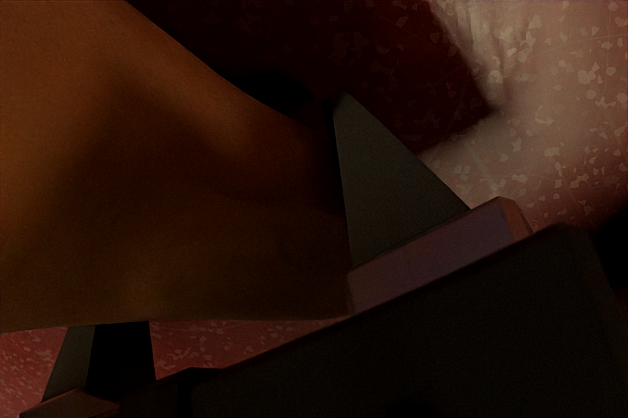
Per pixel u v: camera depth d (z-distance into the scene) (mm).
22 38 58
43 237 64
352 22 102
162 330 151
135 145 70
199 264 81
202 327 149
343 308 103
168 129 74
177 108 76
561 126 113
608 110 110
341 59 106
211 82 85
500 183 122
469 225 64
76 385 96
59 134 61
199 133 78
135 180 71
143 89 72
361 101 111
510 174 120
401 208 74
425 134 115
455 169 120
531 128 114
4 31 56
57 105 61
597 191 122
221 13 101
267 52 105
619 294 130
